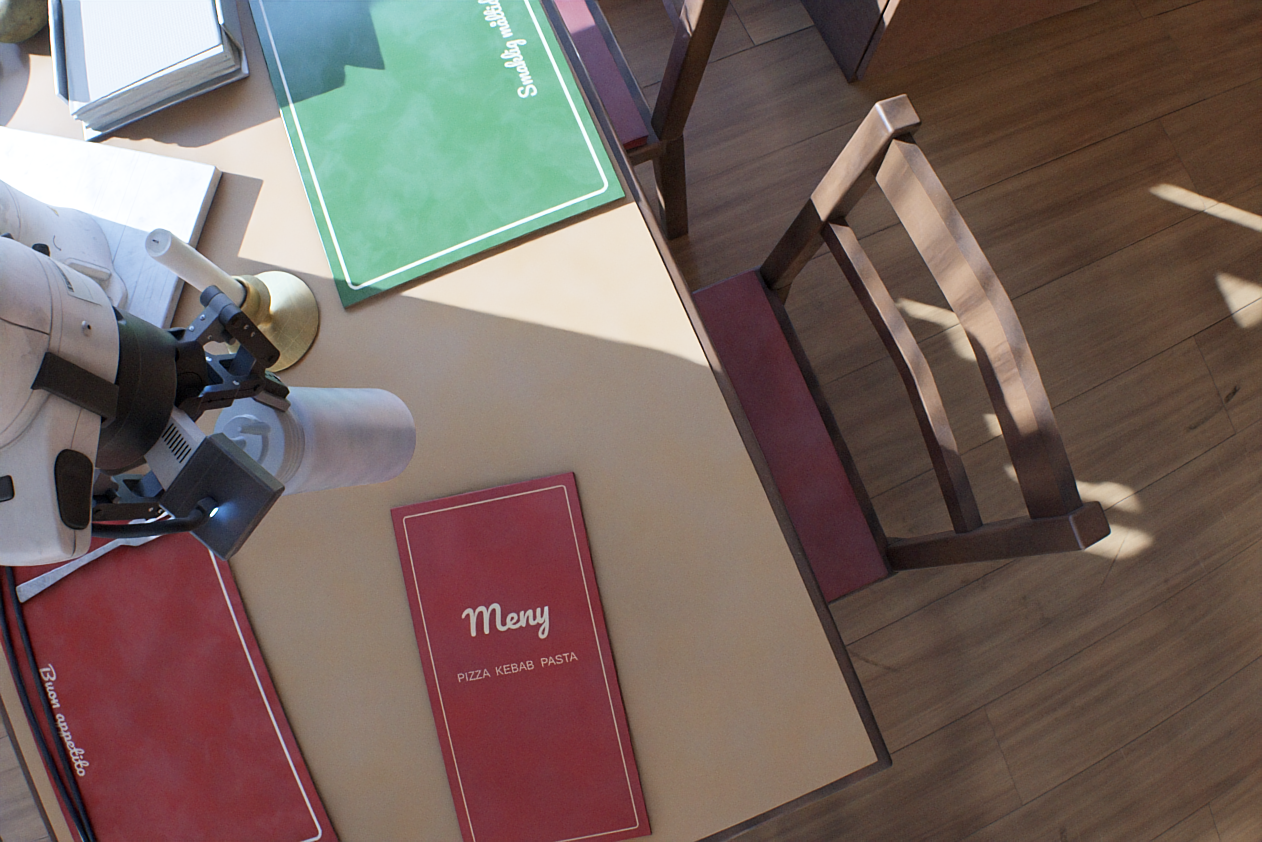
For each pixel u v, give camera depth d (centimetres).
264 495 44.4
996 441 160.3
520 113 89.4
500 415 86.1
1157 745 152.9
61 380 35.6
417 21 90.8
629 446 85.7
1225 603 156.3
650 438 85.8
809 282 163.9
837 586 111.5
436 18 90.8
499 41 90.4
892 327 95.4
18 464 36.1
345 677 82.9
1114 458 159.9
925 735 153.7
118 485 49.3
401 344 86.9
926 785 152.5
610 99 119.5
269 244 88.2
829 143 167.3
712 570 84.3
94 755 81.1
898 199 83.2
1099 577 157.1
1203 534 158.0
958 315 83.3
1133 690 154.3
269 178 89.1
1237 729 153.0
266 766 81.2
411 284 87.6
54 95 90.6
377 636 83.4
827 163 166.8
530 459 85.5
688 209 165.5
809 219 99.4
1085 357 162.3
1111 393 161.4
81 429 37.7
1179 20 172.0
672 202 145.8
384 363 86.7
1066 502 74.1
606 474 85.4
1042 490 77.4
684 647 83.4
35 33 90.2
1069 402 161.2
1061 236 165.3
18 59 91.4
